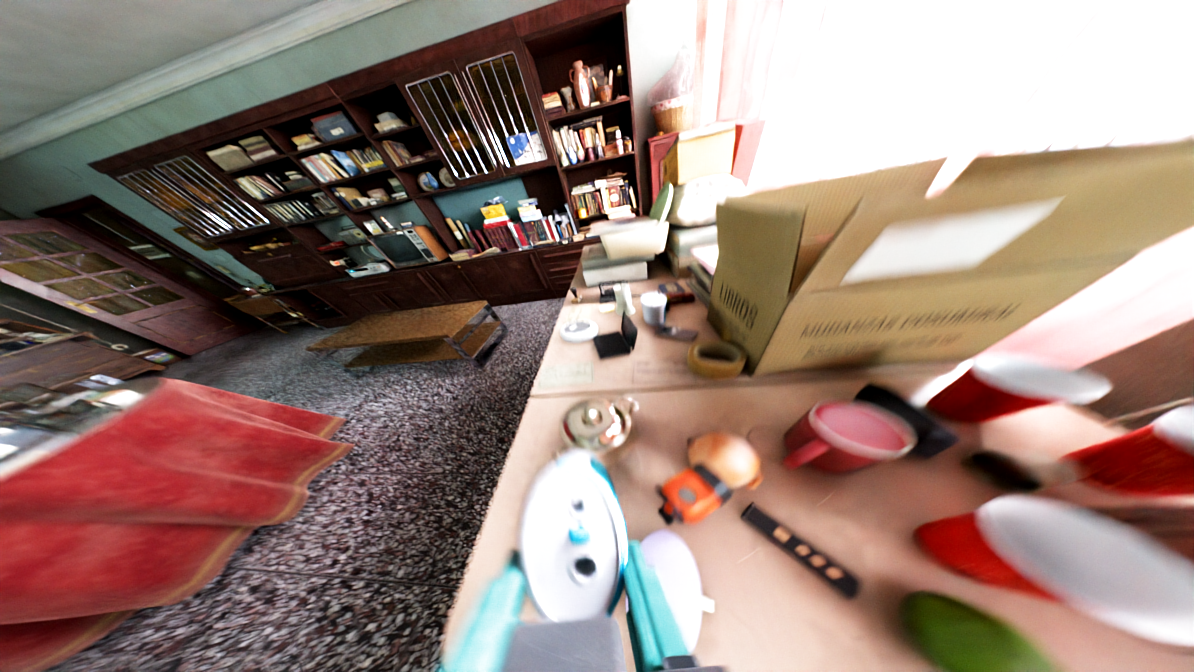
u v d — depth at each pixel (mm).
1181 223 220
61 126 1945
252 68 1676
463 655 81
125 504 715
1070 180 188
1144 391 391
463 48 1417
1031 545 196
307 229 2471
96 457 697
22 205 2473
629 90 1533
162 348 3238
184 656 723
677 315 683
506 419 1306
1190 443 191
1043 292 288
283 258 2560
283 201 2158
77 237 2655
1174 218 216
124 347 2994
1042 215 212
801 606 214
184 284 3264
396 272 2479
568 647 60
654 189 1988
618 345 589
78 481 665
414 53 1431
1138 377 394
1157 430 208
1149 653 170
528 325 2256
